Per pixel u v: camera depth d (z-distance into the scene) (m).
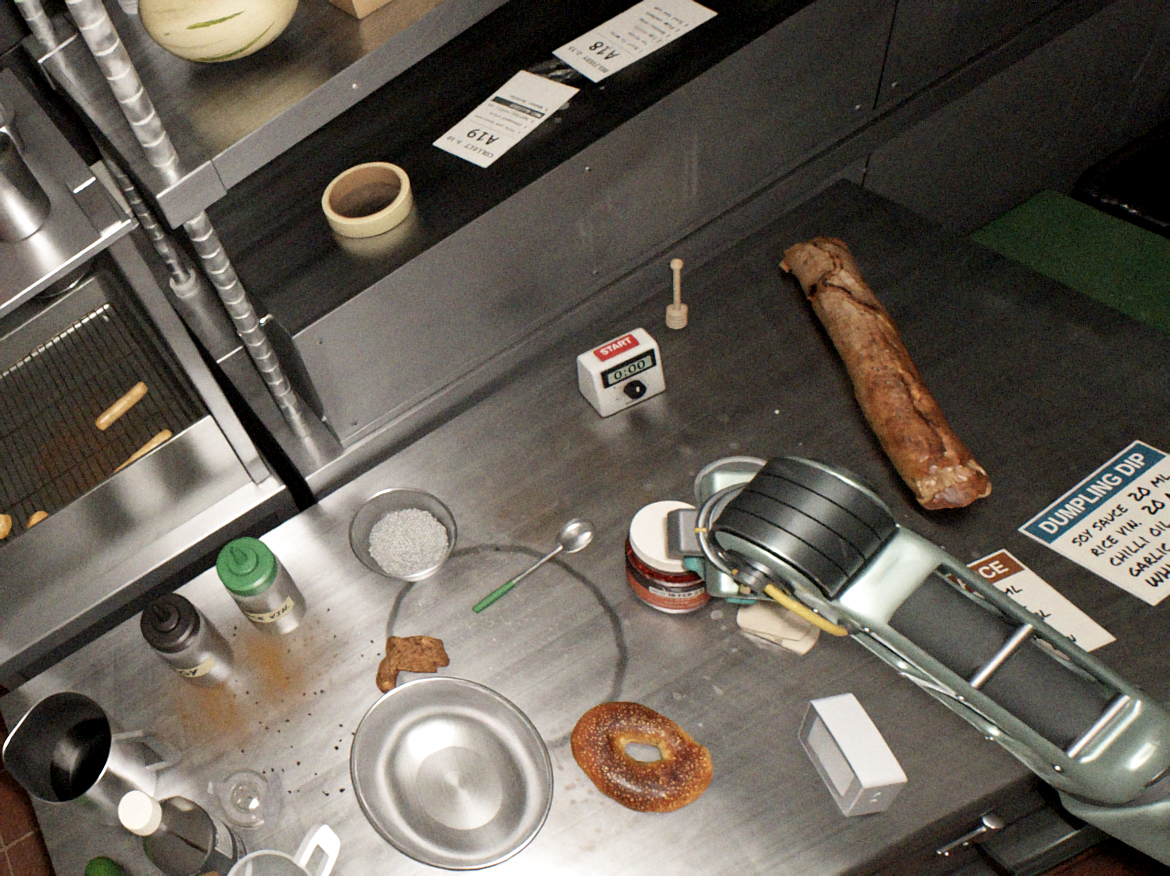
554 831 0.858
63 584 1.211
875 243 1.020
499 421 1.108
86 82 1.004
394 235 0.995
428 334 1.050
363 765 0.919
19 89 1.078
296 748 1.007
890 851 0.750
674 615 0.911
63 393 1.444
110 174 1.644
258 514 1.192
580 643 0.935
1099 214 1.169
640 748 0.863
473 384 1.125
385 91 1.238
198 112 0.881
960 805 0.744
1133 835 0.519
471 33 1.224
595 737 0.858
